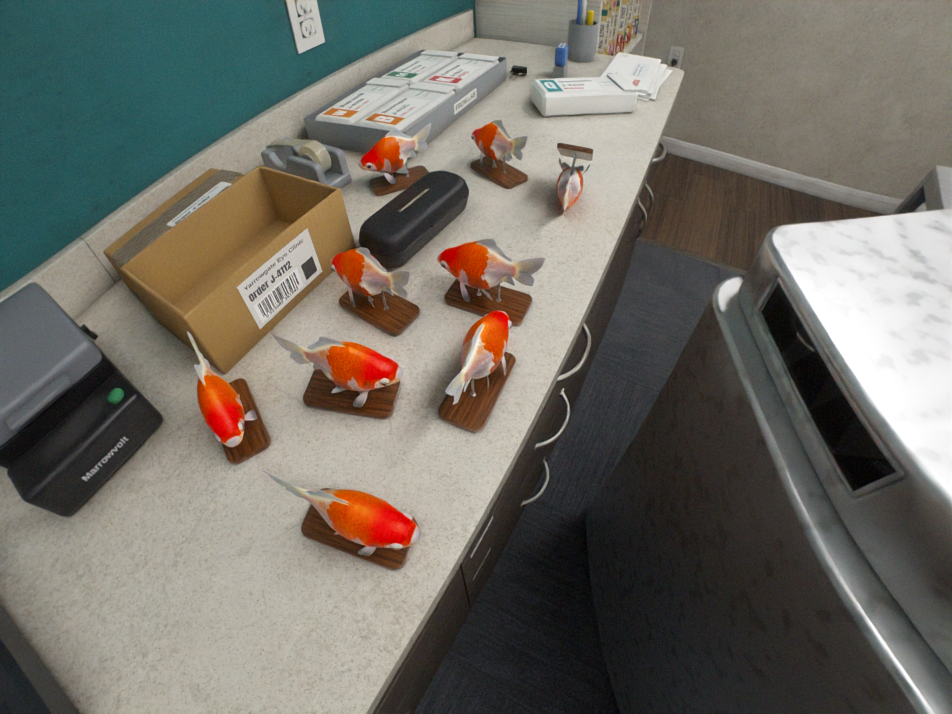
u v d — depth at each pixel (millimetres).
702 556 475
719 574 436
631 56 950
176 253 482
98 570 305
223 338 417
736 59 1862
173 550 317
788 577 328
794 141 1960
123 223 535
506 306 462
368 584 300
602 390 1412
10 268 442
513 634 964
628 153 670
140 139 532
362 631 277
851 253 389
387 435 382
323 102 784
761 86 1880
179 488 354
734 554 409
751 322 441
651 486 655
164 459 374
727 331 452
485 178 638
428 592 294
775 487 349
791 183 2094
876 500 275
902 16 1482
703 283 1689
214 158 630
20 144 414
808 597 306
